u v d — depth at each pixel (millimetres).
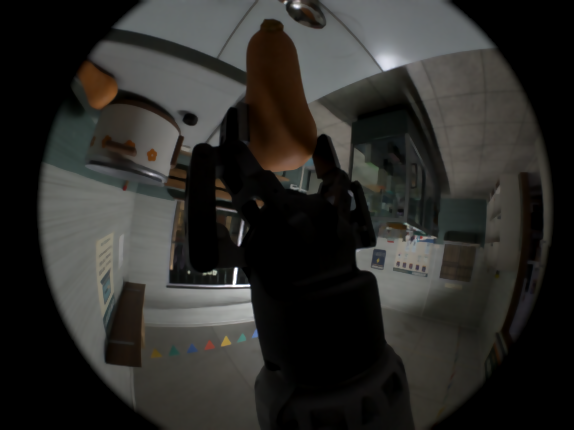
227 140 93
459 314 2322
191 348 1317
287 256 87
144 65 167
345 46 150
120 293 1036
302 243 87
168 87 237
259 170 93
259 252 79
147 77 198
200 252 61
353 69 185
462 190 2399
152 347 1234
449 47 95
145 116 265
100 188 572
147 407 494
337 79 210
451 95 804
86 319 336
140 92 235
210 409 778
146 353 1099
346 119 1534
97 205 563
